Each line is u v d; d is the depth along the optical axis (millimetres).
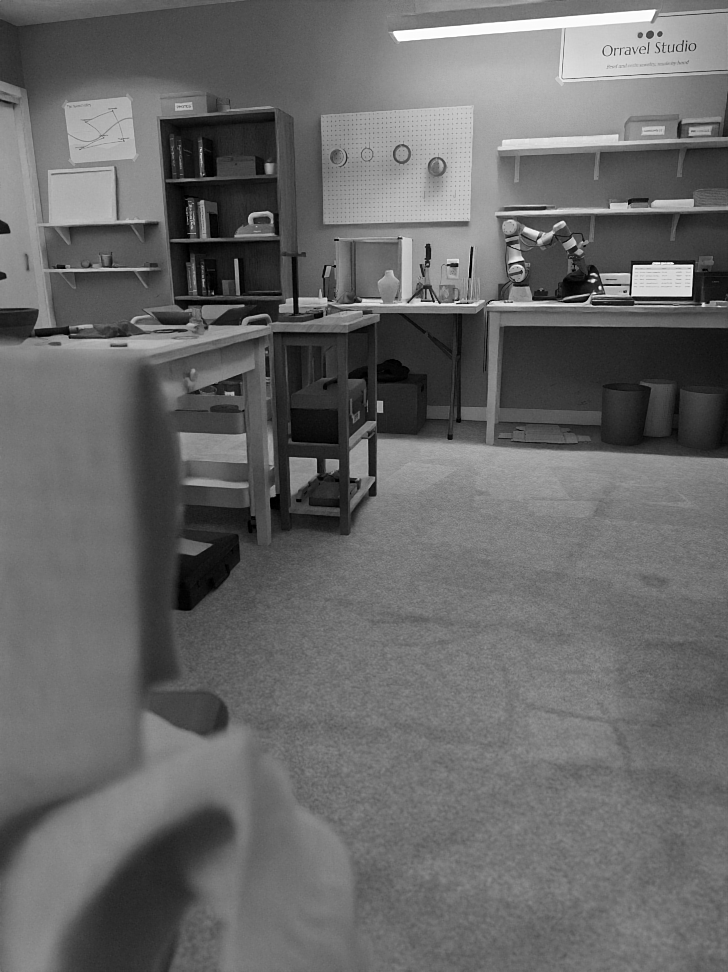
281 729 1521
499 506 2898
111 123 4505
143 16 4271
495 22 3232
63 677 318
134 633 330
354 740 1483
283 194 4140
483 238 4172
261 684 1686
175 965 1005
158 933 416
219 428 2543
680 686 1654
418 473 3368
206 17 4187
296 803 1310
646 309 3477
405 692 1648
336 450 2526
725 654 1786
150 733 695
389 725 1530
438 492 3085
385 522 2735
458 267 4247
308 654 1814
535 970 991
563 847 1202
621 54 3741
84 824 332
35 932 317
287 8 4067
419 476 3320
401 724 1533
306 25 4069
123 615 325
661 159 3837
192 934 1052
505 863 1172
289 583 2221
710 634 1883
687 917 1068
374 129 4121
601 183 3941
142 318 2604
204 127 4347
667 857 1177
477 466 3472
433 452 3739
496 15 3223
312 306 3915
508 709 1579
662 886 1122
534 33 3810
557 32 3783
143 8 4209
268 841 348
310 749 1457
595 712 1564
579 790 1332
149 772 340
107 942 375
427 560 2380
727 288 3828
